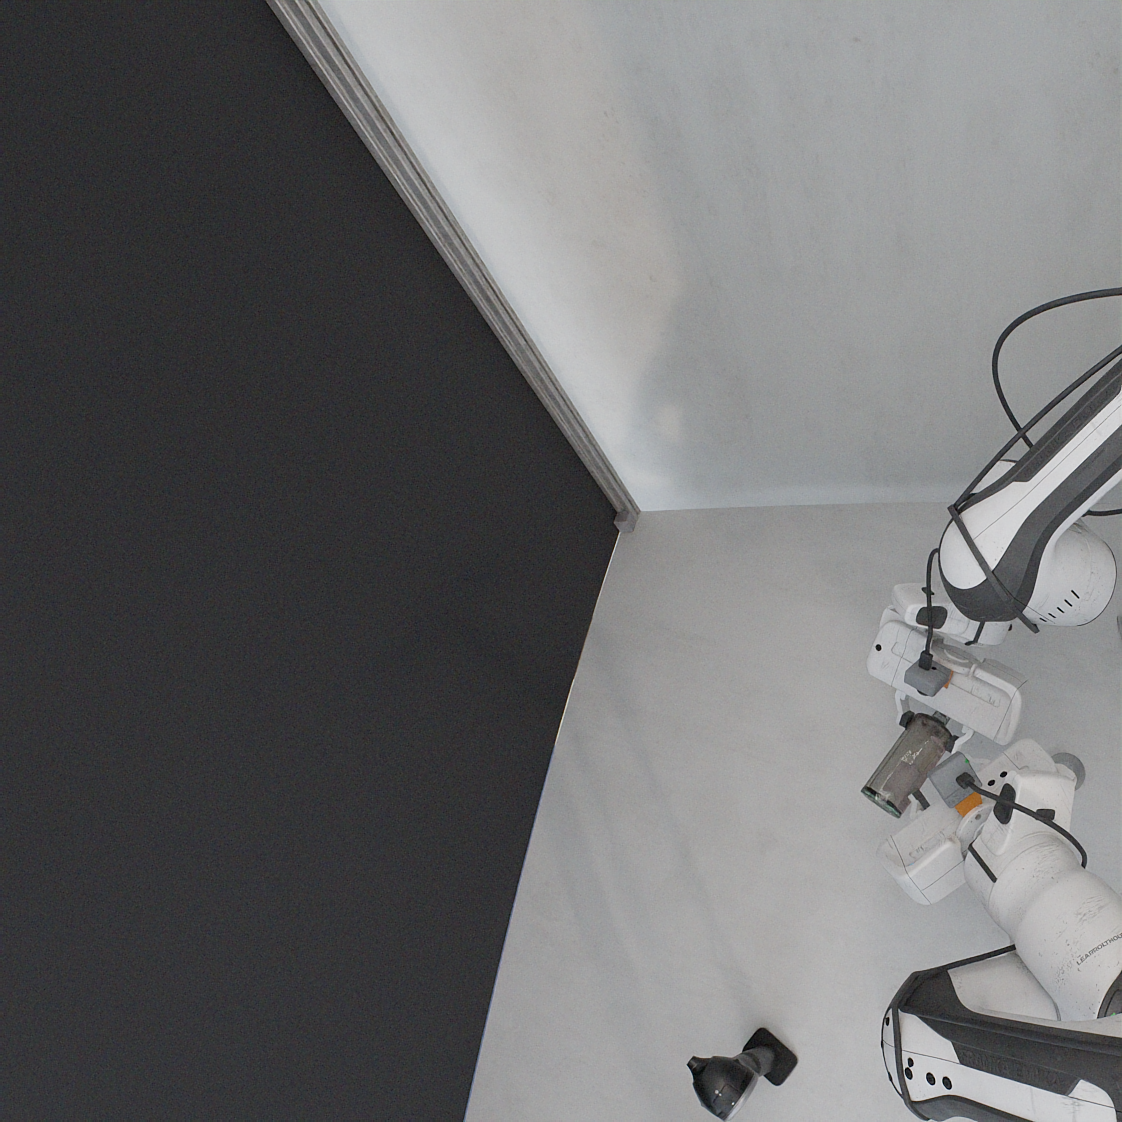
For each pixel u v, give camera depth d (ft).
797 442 3.295
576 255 2.229
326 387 1.450
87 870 0.951
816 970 2.179
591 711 2.577
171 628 1.103
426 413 1.795
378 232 1.590
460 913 1.878
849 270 2.452
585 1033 1.974
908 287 2.554
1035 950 1.150
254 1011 1.217
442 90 1.699
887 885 2.364
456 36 1.593
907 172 2.129
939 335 2.792
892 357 2.875
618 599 2.887
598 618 2.820
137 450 1.044
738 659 2.790
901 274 2.496
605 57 1.700
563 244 2.183
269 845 1.284
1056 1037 0.808
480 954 1.952
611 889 2.224
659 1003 2.054
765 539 3.172
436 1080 1.707
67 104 0.913
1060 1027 0.881
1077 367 3.033
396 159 1.572
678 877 2.280
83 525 0.962
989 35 1.774
